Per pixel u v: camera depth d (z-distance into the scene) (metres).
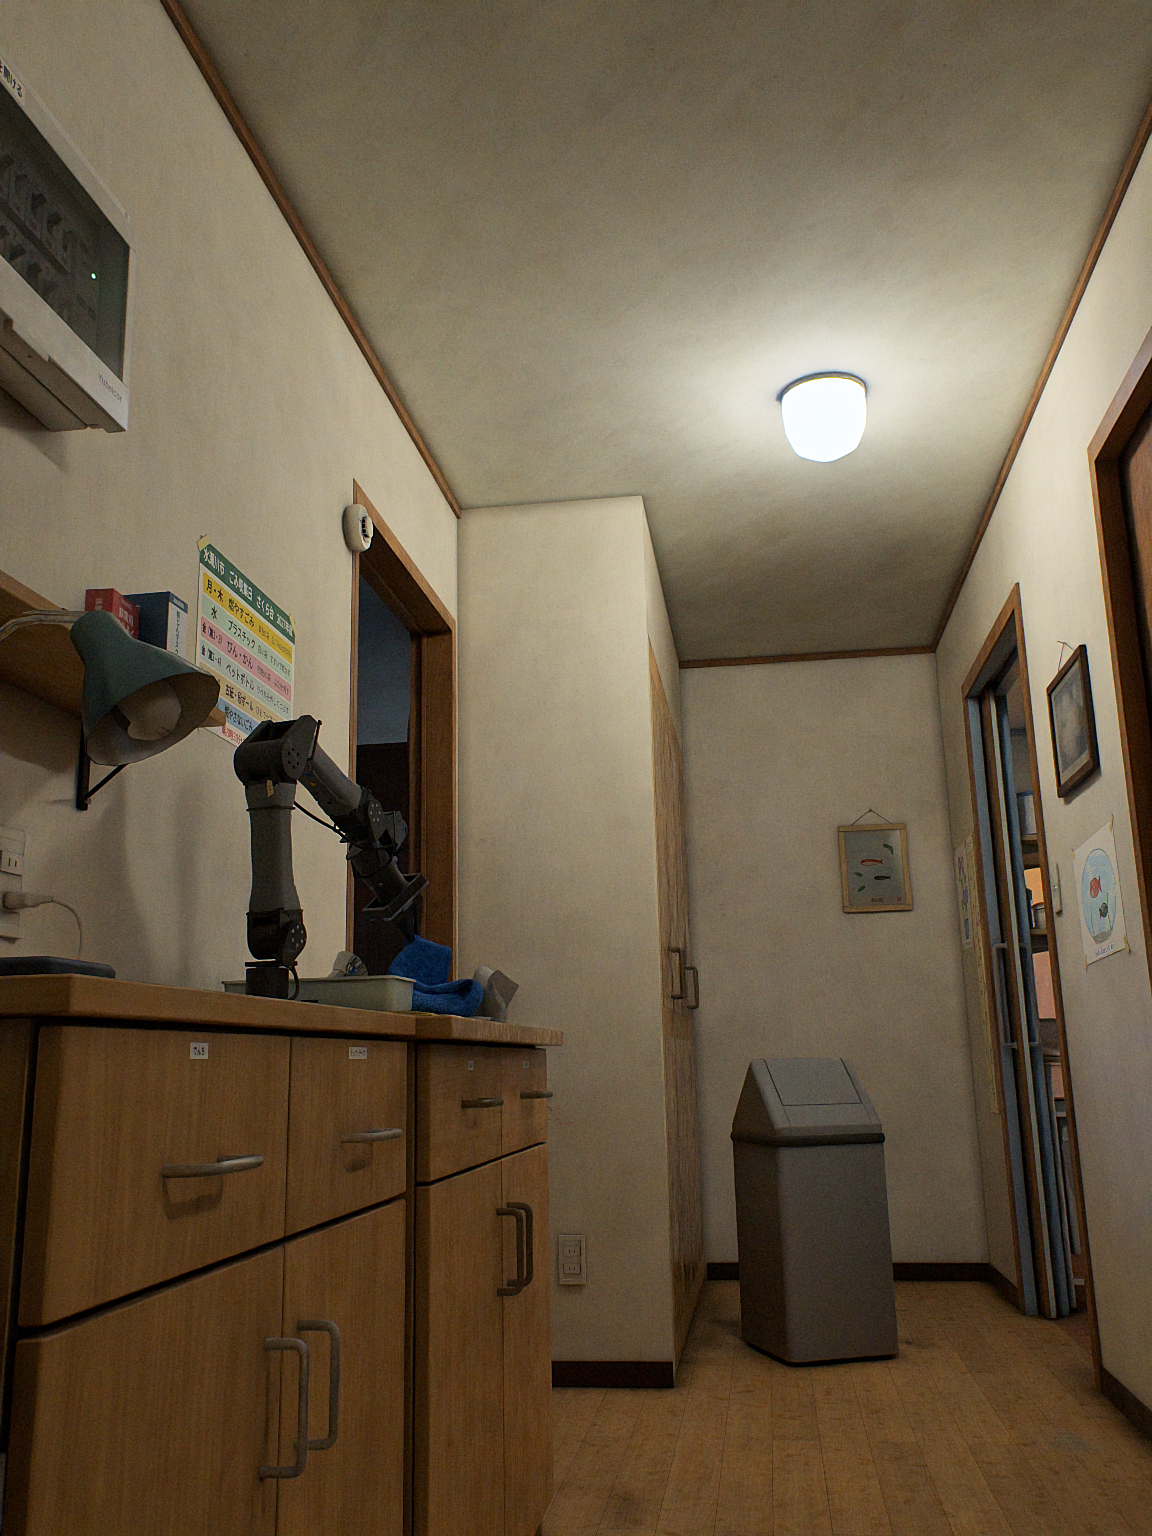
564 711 3.994
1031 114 2.498
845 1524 2.481
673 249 2.877
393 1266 1.582
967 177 2.669
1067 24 2.285
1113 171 2.664
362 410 3.184
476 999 2.184
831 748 5.661
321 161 2.577
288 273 2.702
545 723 3.995
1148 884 2.757
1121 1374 3.227
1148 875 2.761
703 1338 4.153
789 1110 3.934
